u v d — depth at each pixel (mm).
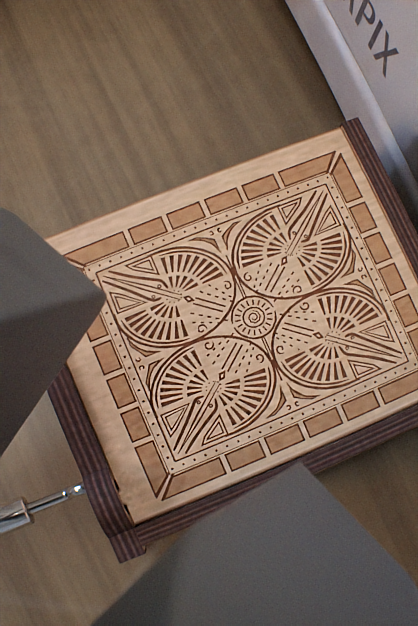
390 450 157
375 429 119
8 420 69
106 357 119
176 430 118
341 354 121
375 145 151
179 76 169
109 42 170
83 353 119
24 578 150
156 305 121
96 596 150
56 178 164
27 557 150
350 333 122
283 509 52
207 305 121
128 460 117
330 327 122
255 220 124
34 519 152
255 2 173
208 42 171
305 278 123
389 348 122
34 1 171
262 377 120
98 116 166
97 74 168
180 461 117
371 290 123
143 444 118
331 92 170
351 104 154
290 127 168
